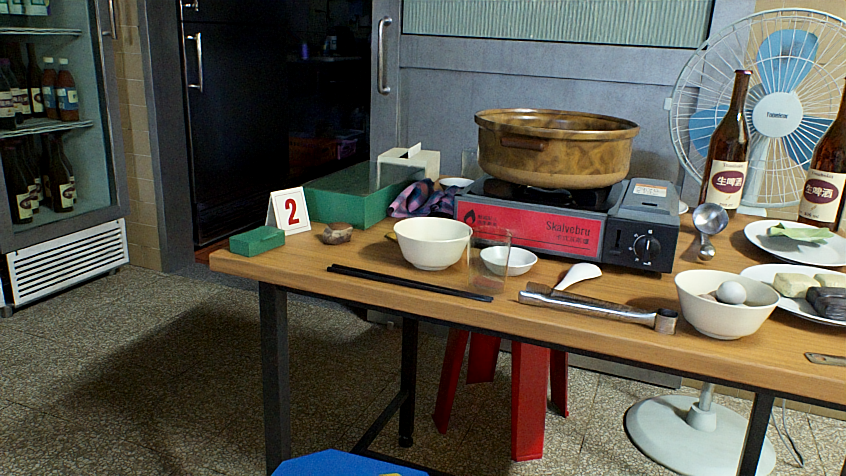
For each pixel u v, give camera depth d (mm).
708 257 970
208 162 2880
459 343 1675
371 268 902
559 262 962
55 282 2429
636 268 917
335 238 982
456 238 949
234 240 927
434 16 1984
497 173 987
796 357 702
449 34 1982
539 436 1659
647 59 1781
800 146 1413
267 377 1015
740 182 1214
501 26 1917
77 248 2446
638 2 1762
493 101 1989
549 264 952
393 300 833
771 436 1814
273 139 3323
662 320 740
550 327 761
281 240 975
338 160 4363
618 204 976
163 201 2659
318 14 4835
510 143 922
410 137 2126
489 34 1937
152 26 2460
